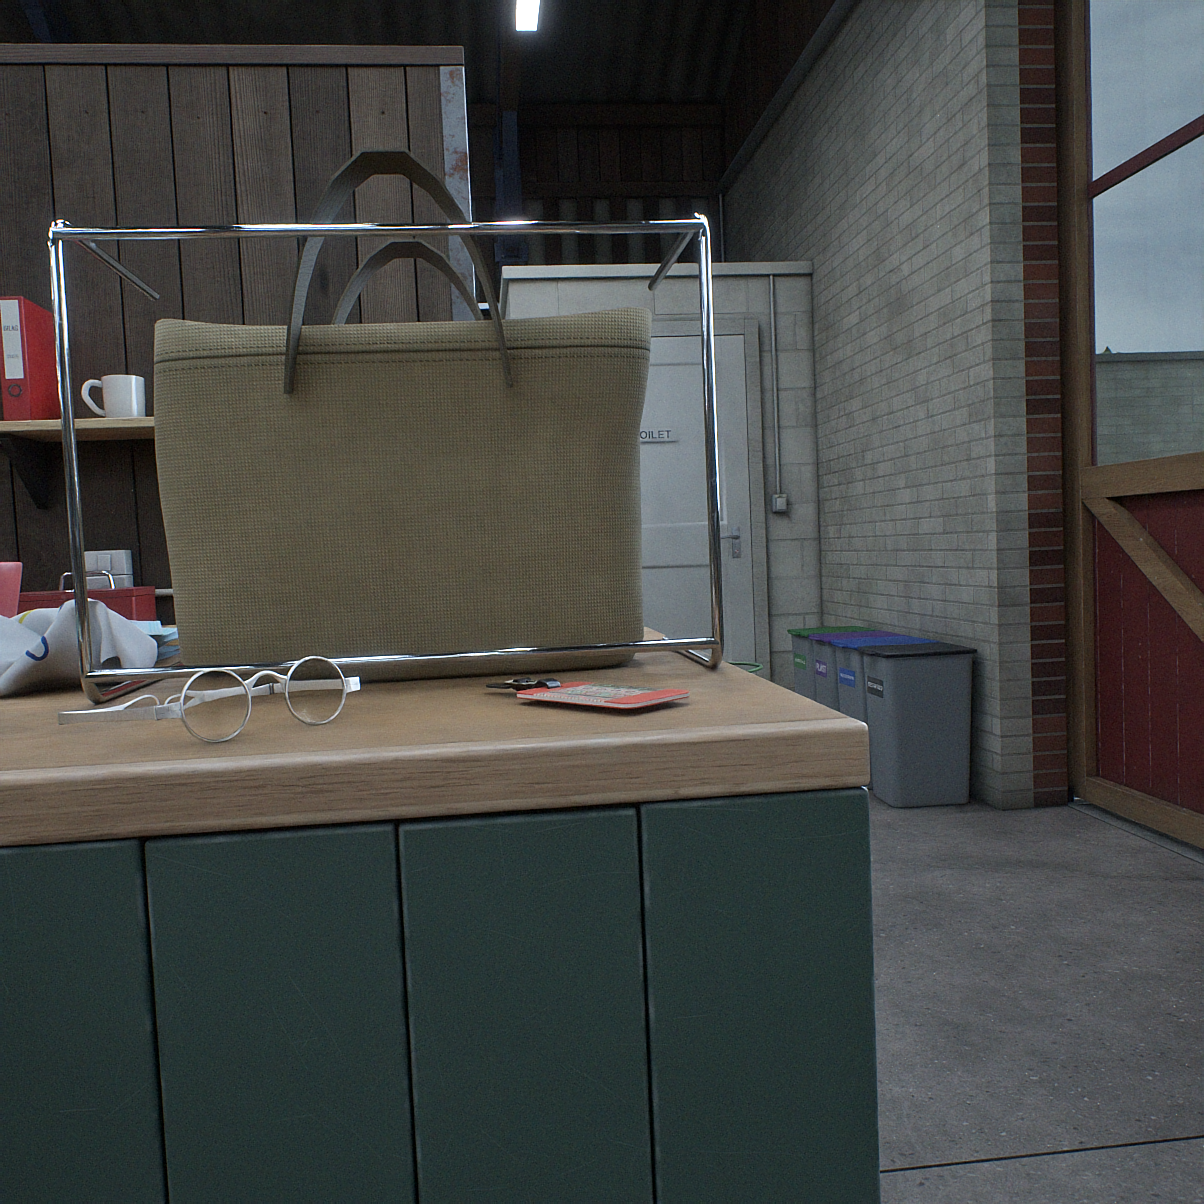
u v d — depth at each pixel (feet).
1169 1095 6.082
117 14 20.612
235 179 7.421
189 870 1.490
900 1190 5.311
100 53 7.214
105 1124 1.496
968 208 12.487
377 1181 1.542
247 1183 1.522
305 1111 1.526
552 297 17.854
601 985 1.561
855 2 15.669
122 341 7.349
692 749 1.549
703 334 2.233
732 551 18.257
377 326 2.294
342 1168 1.536
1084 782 12.414
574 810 1.556
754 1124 1.596
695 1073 1.581
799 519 18.511
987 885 9.820
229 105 7.352
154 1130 1.505
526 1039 1.554
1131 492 11.248
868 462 16.075
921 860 10.658
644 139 23.877
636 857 1.558
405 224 2.153
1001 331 12.094
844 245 16.629
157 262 7.348
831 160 17.020
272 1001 1.512
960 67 12.509
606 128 23.772
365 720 1.816
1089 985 7.585
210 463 2.285
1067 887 9.669
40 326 6.958
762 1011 1.587
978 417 12.500
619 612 2.410
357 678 1.860
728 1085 1.588
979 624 12.738
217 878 1.494
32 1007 1.477
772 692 1.935
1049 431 12.220
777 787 1.567
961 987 7.646
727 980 1.579
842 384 17.033
